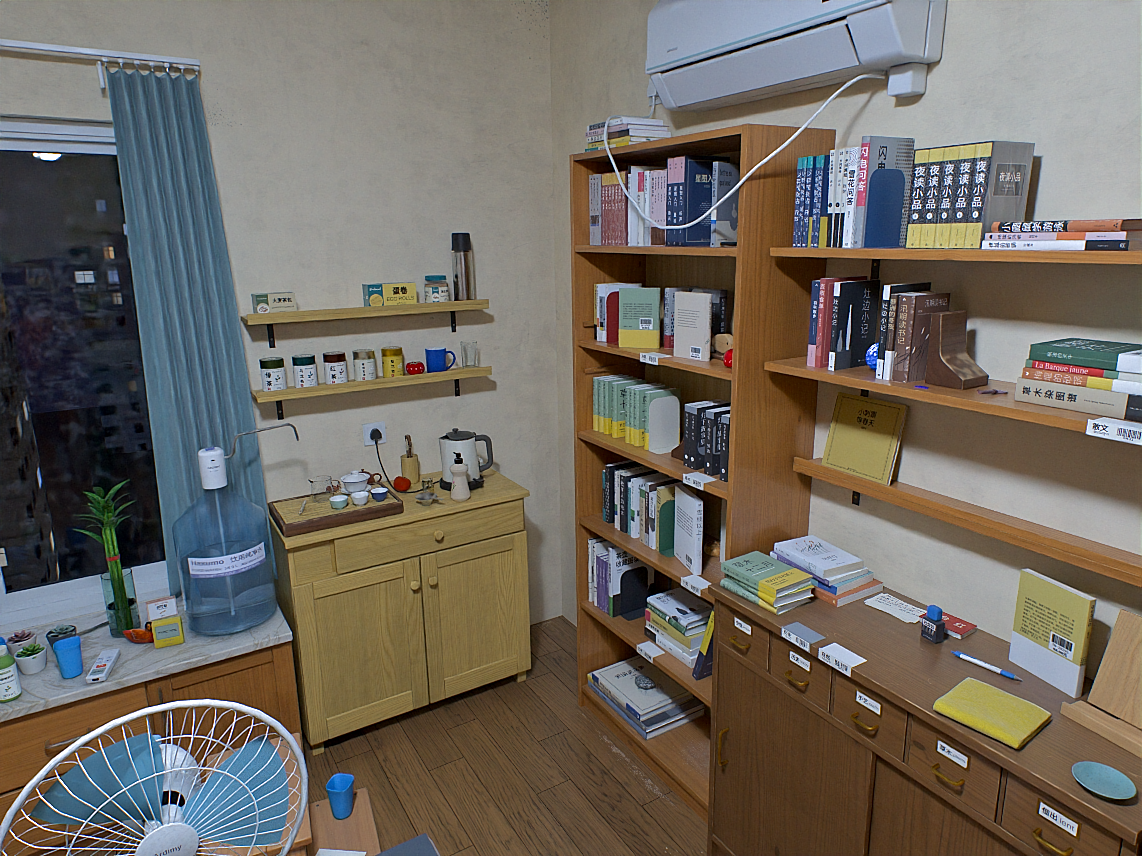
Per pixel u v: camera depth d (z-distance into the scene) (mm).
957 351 1604
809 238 1793
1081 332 1493
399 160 2761
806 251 1746
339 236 2707
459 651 2855
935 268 1730
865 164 1630
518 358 3182
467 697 2971
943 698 1469
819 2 1661
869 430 1901
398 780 2534
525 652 3009
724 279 2308
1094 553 1432
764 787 1953
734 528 2009
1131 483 1458
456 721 2828
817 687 1736
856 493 2004
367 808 2103
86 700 2159
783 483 2073
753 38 1832
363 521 2573
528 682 3062
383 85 2681
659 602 2479
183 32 2350
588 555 2750
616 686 2733
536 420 3291
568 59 2876
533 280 3144
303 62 2536
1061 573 1591
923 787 1560
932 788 1512
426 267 2895
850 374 1731
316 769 2594
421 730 2782
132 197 2347
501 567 2875
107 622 2467
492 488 2880
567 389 3239
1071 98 1453
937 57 1642
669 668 2363
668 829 2312
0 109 2168
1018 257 1349
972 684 1518
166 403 2471
